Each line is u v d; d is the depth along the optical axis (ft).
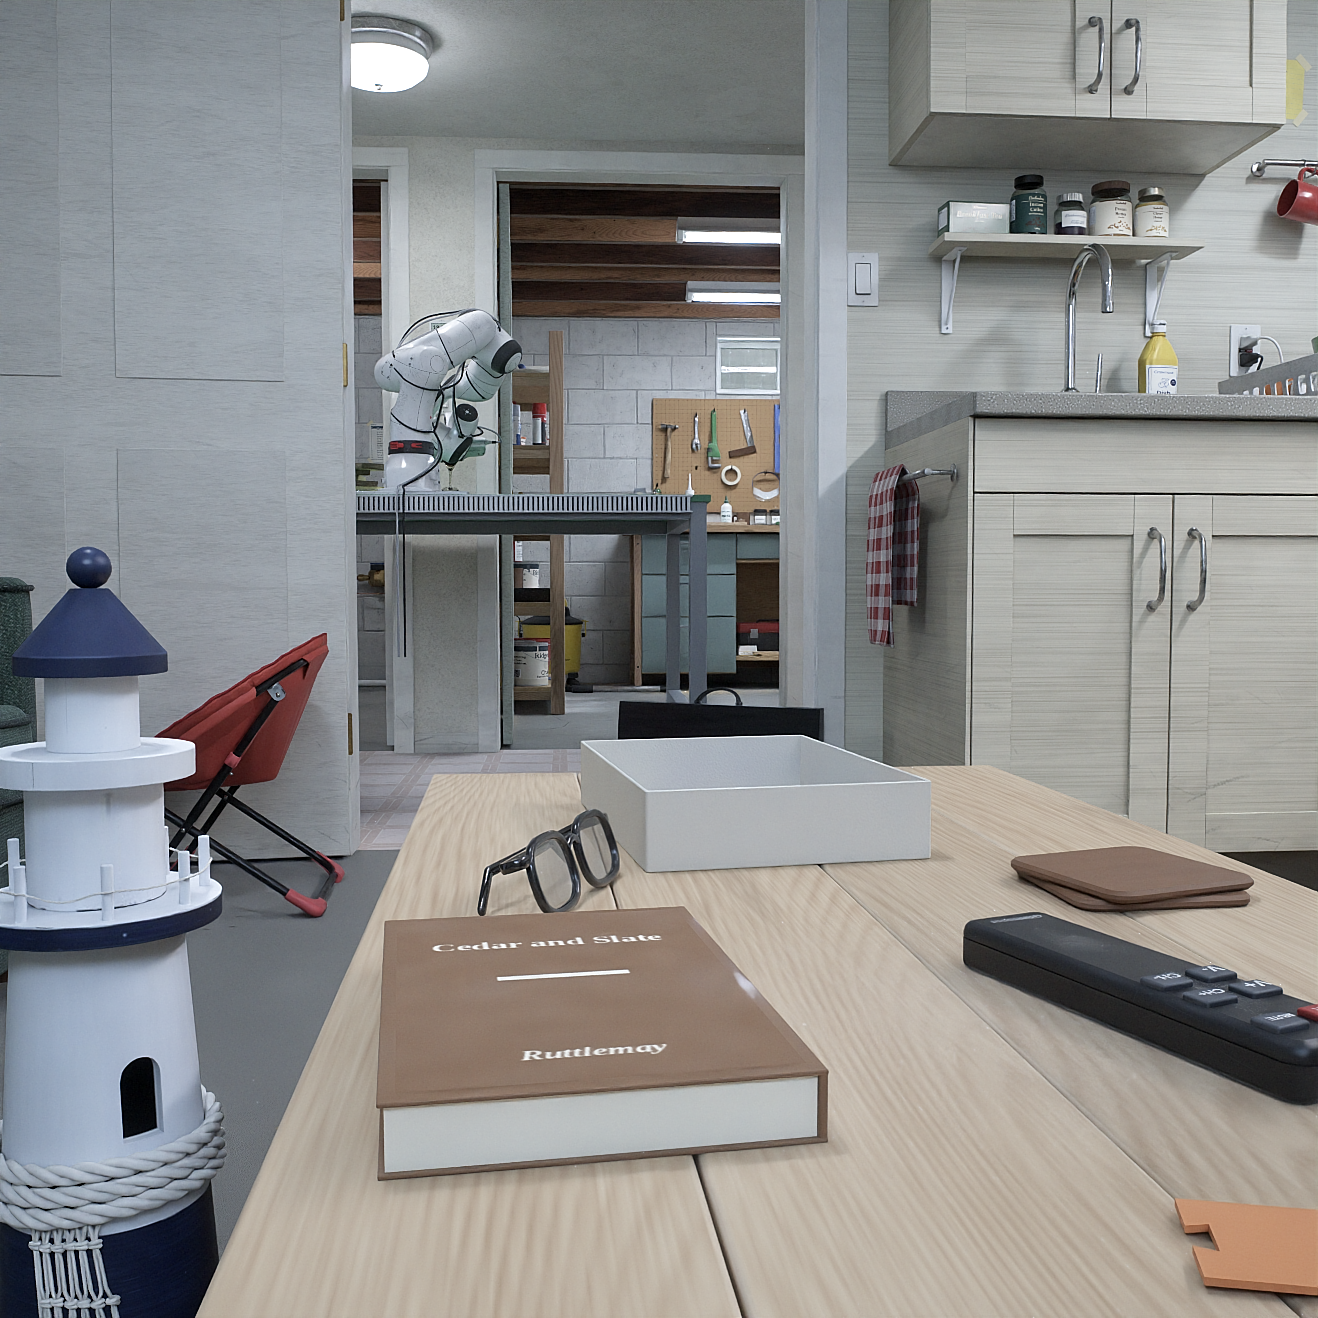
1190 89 8.263
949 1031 1.567
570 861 2.204
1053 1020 1.604
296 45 8.676
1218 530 7.505
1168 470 7.464
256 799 8.887
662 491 24.983
